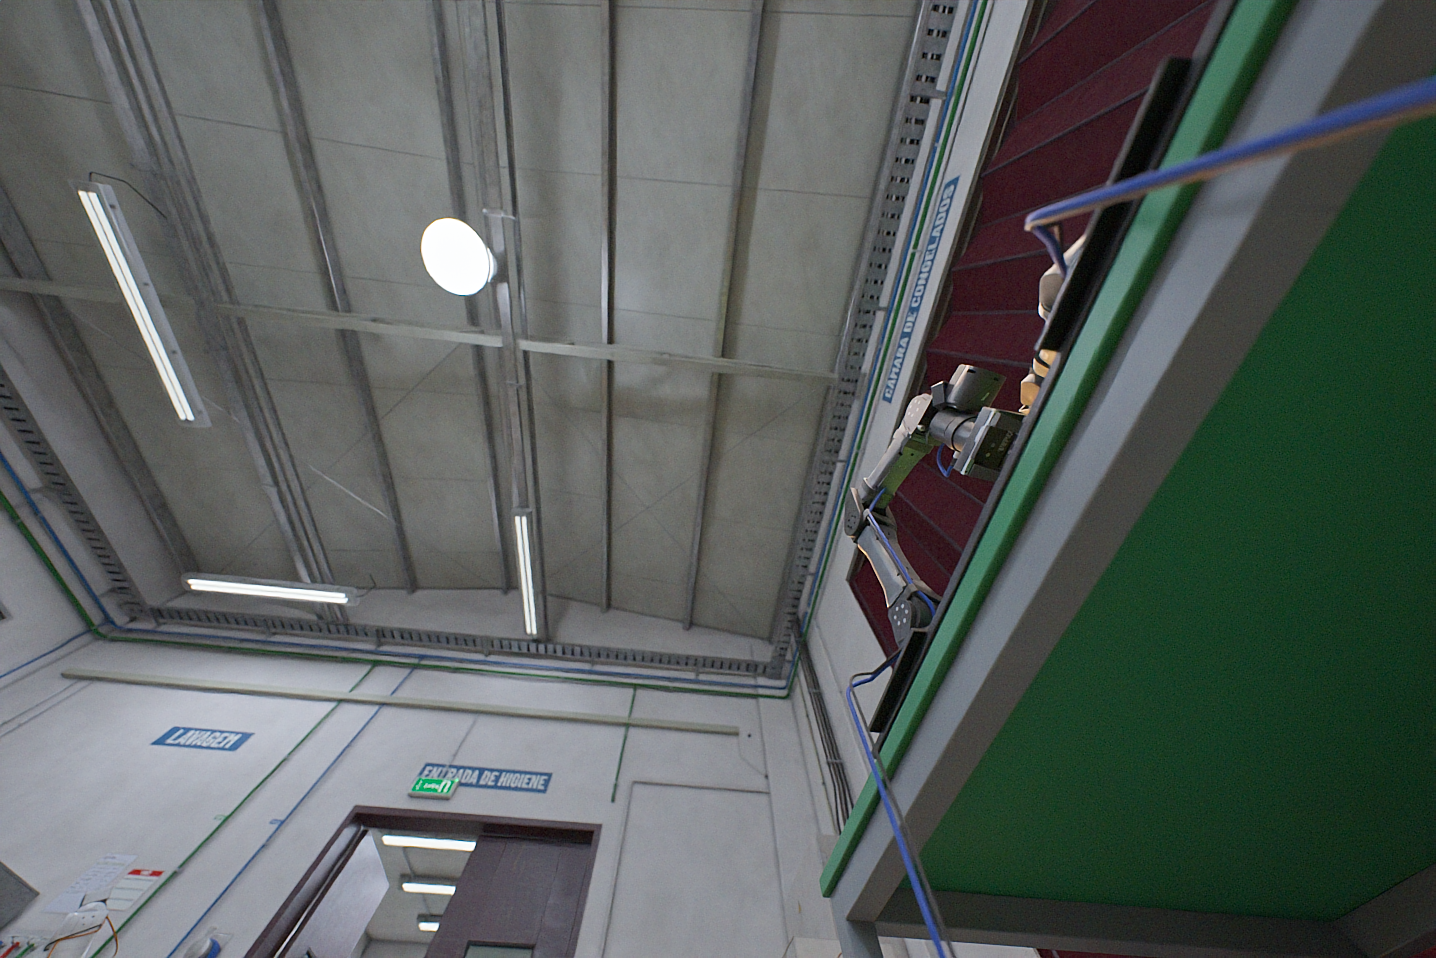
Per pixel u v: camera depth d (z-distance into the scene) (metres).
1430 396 0.308
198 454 4.356
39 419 3.689
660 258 3.688
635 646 4.920
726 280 3.562
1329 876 0.605
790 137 3.189
